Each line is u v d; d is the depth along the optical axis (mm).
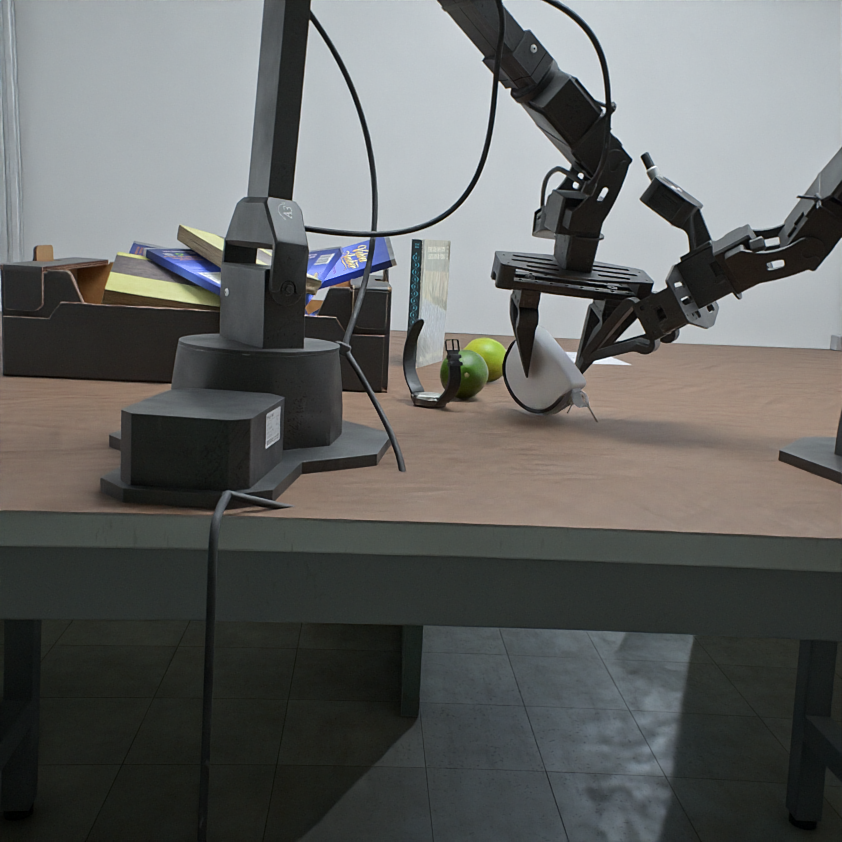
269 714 2410
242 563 663
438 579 674
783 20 1888
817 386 1434
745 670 2823
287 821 1996
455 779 2172
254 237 807
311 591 669
